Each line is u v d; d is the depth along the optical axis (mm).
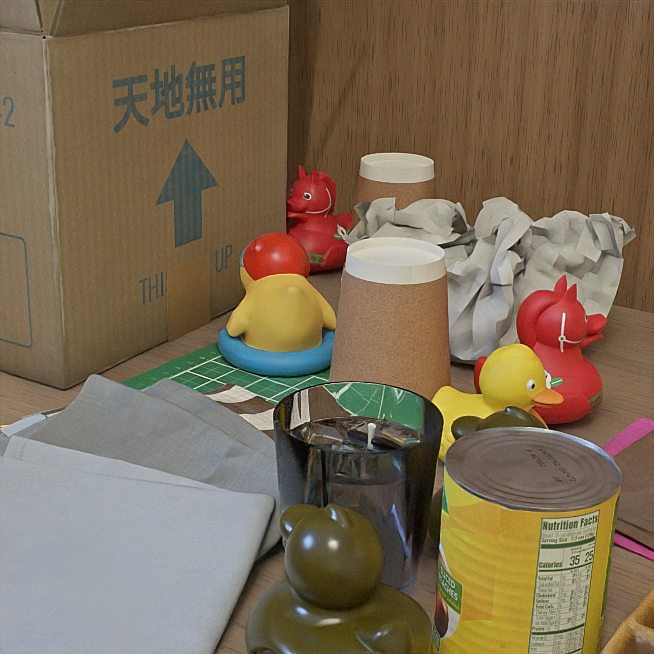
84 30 757
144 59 814
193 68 864
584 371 772
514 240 834
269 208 991
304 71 1167
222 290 955
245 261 868
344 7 1121
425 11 1076
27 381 830
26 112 755
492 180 1088
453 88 1083
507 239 837
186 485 634
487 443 530
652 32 970
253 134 947
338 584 488
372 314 738
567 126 1033
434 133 1107
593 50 1001
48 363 814
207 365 857
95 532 610
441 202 922
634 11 973
